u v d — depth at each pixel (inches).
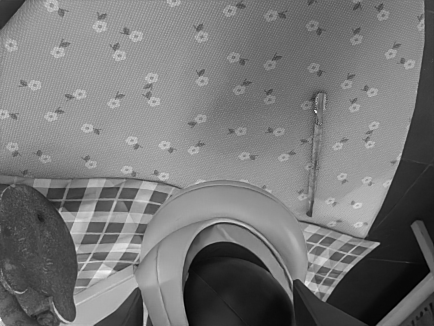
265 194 13.18
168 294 10.53
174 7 13.98
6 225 15.13
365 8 14.83
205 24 14.43
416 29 15.53
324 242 21.21
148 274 11.10
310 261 21.91
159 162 17.32
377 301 95.96
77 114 15.65
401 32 15.52
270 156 17.90
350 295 93.12
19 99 15.01
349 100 16.88
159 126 16.40
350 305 95.29
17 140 15.91
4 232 14.93
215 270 11.04
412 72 16.53
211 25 14.48
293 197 19.35
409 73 16.54
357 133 17.83
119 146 16.66
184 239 11.27
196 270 11.16
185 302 10.67
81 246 19.14
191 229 11.52
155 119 16.21
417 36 15.69
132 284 20.30
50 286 15.58
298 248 12.99
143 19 14.06
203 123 16.58
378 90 16.79
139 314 10.64
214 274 10.94
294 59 15.58
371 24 15.20
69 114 15.61
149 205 18.40
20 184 16.52
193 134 16.80
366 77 16.39
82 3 13.50
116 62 14.76
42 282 15.36
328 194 19.54
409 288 94.95
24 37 13.84
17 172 16.69
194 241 11.34
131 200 18.11
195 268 11.25
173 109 16.07
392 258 87.92
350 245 21.63
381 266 88.89
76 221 18.38
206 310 10.47
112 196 17.86
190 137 16.86
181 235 11.44
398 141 18.37
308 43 15.30
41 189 17.20
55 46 14.15
